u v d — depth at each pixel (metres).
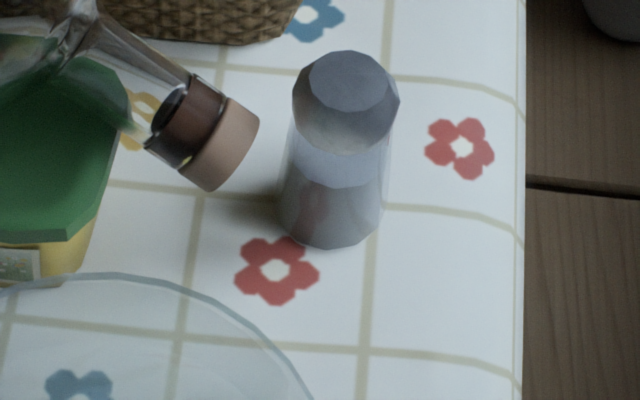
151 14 0.547
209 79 0.557
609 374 0.833
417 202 0.526
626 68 0.960
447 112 0.549
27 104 0.482
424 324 0.498
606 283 0.867
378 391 0.484
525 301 0.856
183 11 0.542
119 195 0.525
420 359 0.490
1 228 0.455
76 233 0.465
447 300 0.504
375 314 0.500
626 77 0.955
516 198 0.544
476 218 0.525
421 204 0.525
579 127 0.930
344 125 0.459
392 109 0.466
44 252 0.476
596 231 0.887
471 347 0.495
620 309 0.857
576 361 0.836
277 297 0.505
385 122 0.464
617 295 0.863
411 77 0.558
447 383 0.487
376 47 0.567
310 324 0.499
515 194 0.544
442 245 0.516
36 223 0.455
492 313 0.507
